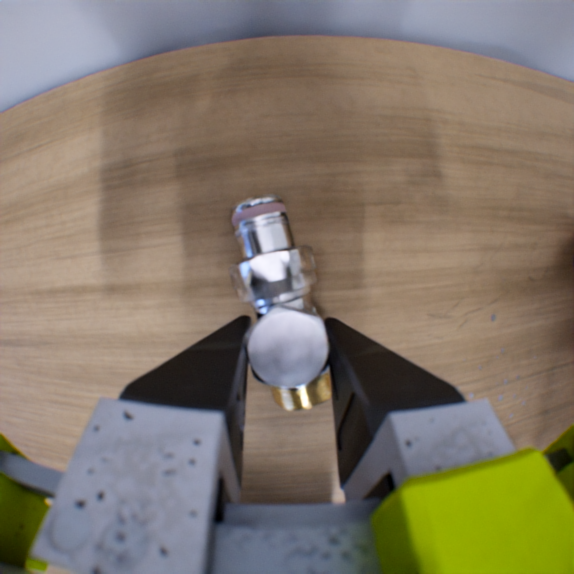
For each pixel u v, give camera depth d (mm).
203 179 120
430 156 118
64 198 121
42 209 121
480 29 110
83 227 122
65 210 122
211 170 120
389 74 115
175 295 124
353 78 116
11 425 132
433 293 123
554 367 126
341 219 121
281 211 101
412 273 123
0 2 64
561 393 127
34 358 128
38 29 87
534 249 121
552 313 123
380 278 123
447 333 124
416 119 117
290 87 117
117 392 128
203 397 56
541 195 119
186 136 119
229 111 118
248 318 103
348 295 123
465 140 117
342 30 129
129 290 124
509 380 126
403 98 116
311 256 103
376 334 125
